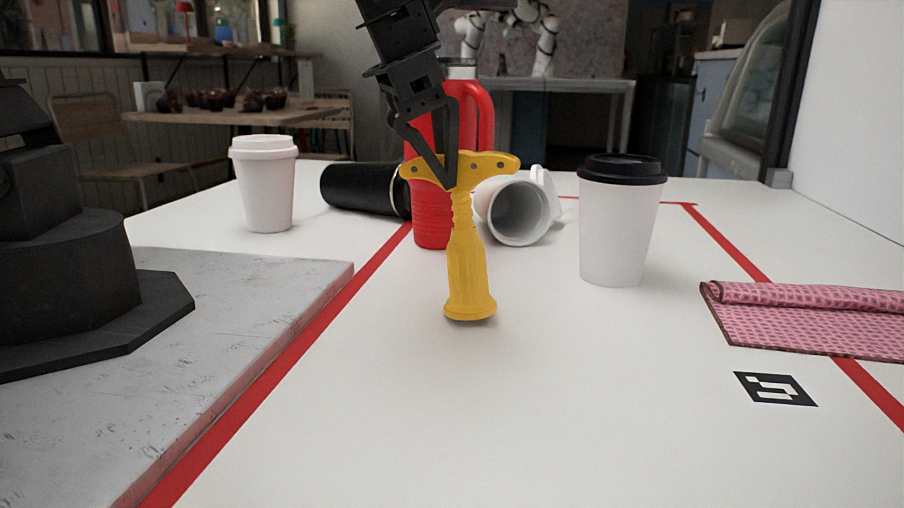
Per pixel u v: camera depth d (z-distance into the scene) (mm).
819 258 722
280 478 323
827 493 319
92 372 399
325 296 554
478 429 370
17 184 403
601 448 354
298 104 3530
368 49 5266
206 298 527
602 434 367
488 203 724
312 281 573
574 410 392
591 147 6682
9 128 413
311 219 856
